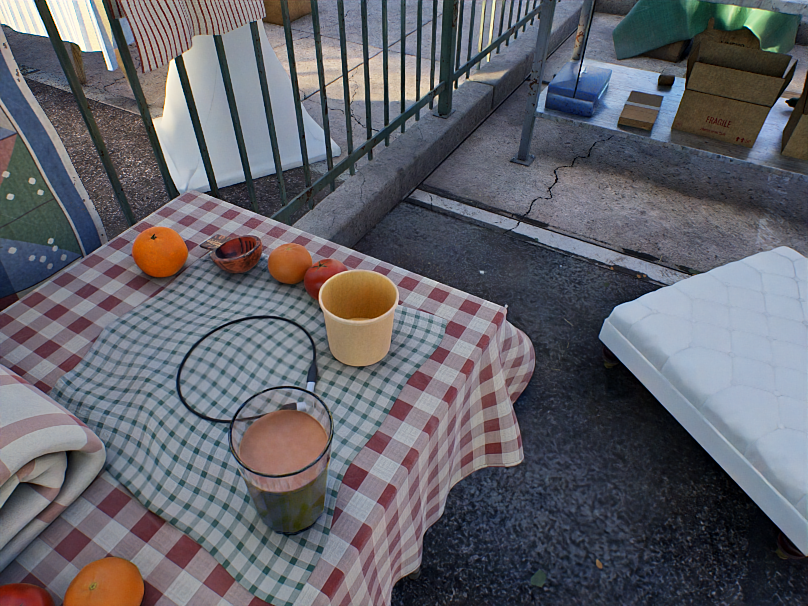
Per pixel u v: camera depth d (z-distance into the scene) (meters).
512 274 1.954
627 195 2.312
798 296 1.489
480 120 2.783
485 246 2.067
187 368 0.707
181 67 1.234
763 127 2.222
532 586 1.216
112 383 0.689
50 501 0.551
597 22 3.841
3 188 0.803
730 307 1.460
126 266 0.851
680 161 2.509
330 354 0.724
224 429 0.643
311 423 0.513
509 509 1.341
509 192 2.328
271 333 0.751
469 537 1.292
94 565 0.488
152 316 0.773
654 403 1.562
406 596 1.201
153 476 0.591
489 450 0.861
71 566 0.534
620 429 1.501
